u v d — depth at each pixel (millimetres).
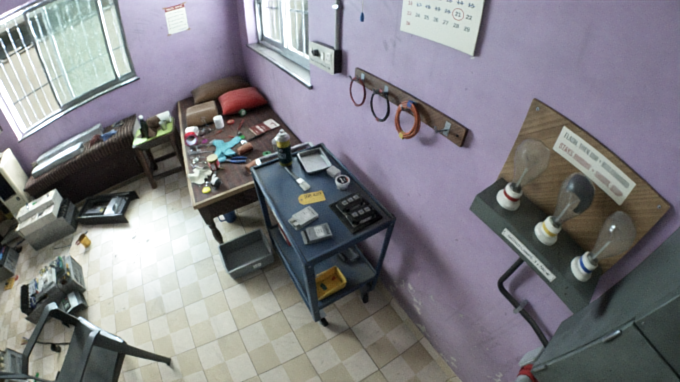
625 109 270
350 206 1027
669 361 132
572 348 337
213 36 2284
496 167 617
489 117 581
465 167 714
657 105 206
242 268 1590
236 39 2445
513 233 475
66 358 695
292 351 1311
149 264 1639
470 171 703
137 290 1473
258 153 1762
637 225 284
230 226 1945
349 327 1427
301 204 1078
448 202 829
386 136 1000
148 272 1590
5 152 1221
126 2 1513
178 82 2381
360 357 1295
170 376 1099
